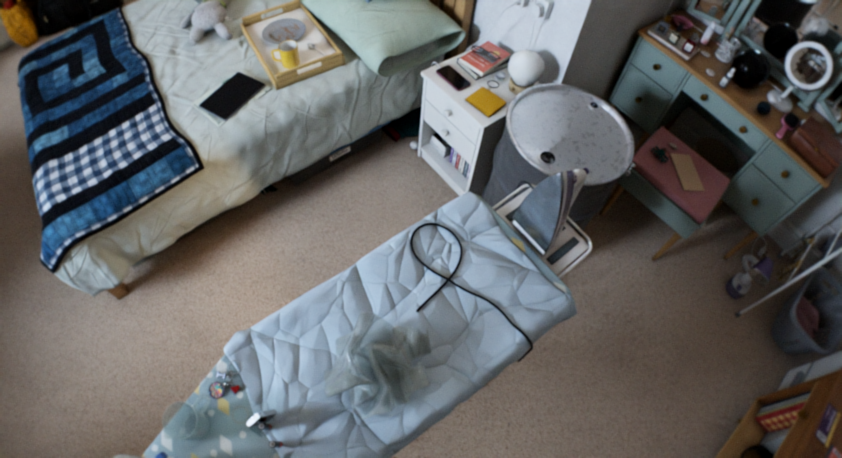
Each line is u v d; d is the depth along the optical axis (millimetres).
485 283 1048
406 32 1862
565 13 1601
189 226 1778
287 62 1798
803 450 1049
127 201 1504
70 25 2893
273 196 2191
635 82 2049
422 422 871
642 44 1902
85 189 1485
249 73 1850
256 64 1892
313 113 1820
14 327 1723
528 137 1516
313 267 2000
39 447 1462
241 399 876
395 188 2249
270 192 2203
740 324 1919
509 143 1528
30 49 2824
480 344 968
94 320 1786
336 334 966
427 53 2018
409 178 2285
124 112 1702
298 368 918
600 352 1841
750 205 1818
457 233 1116
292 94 1786
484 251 1092
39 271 1886
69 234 1418
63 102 1733
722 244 2162
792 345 1763
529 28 1797
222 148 1660
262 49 1901
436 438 1636
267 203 2168
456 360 947
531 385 1760
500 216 1178
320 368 923
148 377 1679
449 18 1970
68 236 1419
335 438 847
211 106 1725
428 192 2245
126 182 1507
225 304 1880
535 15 1652
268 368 915
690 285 2026
